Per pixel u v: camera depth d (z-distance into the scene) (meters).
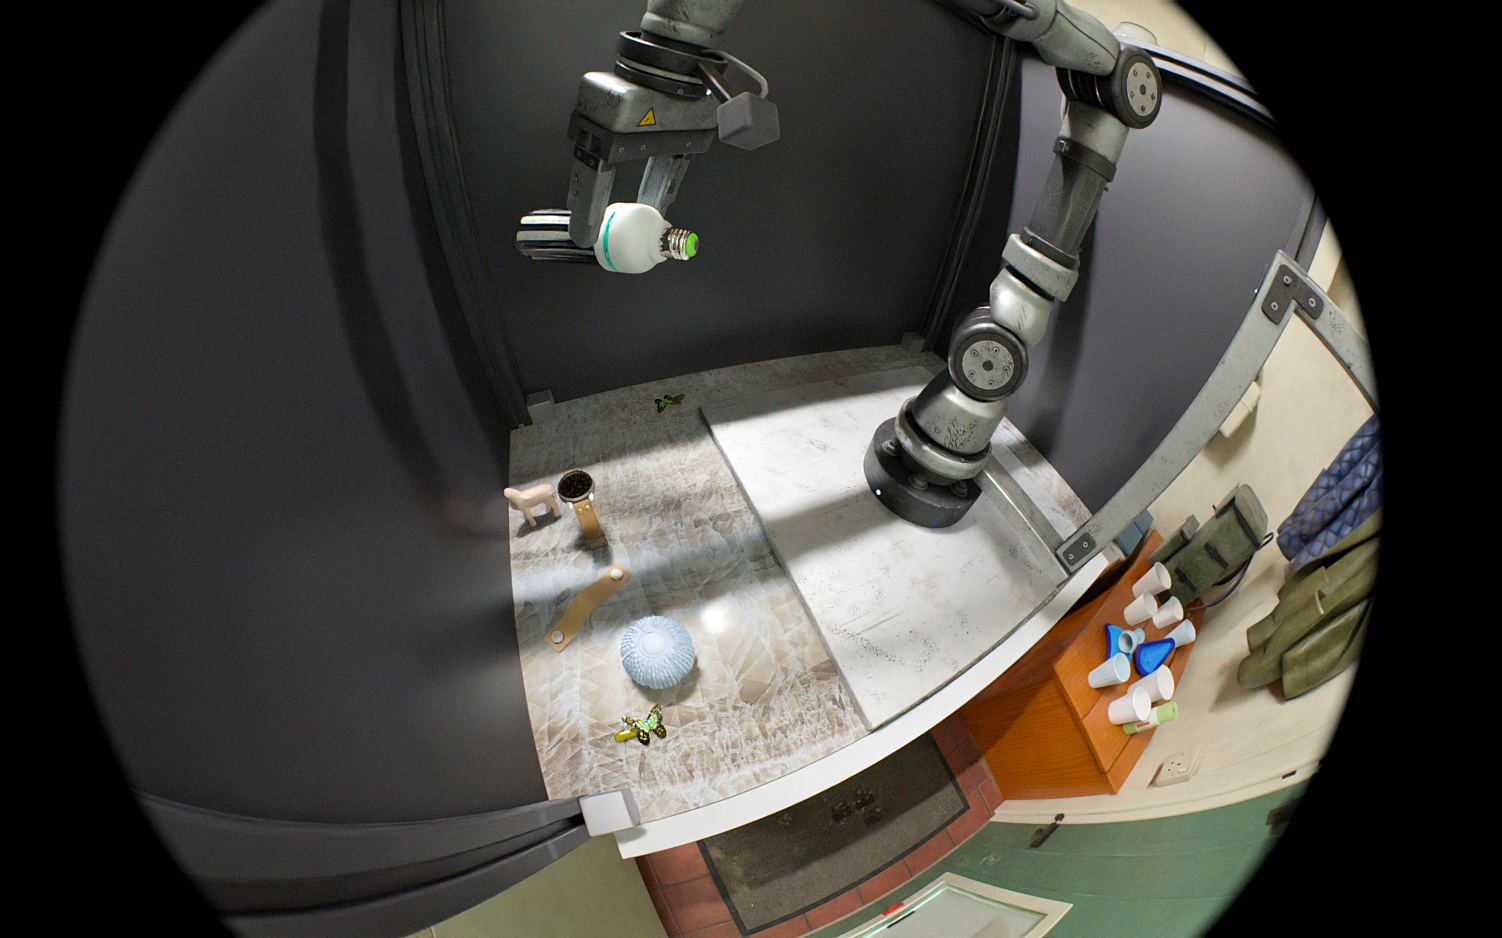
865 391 0.622
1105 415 0.420
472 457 0.369
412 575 0.199
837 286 0.616
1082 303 0.400
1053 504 0.472
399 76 0.142
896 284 0.648
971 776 0.782
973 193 0.477
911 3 0.214
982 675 0.335
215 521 0.057
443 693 0.185
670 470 0.515
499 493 0.439
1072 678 0.559
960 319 0.336
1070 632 0.795
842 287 0.620
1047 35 0.067
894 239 0.566
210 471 0.056
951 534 0.436
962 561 0.411
